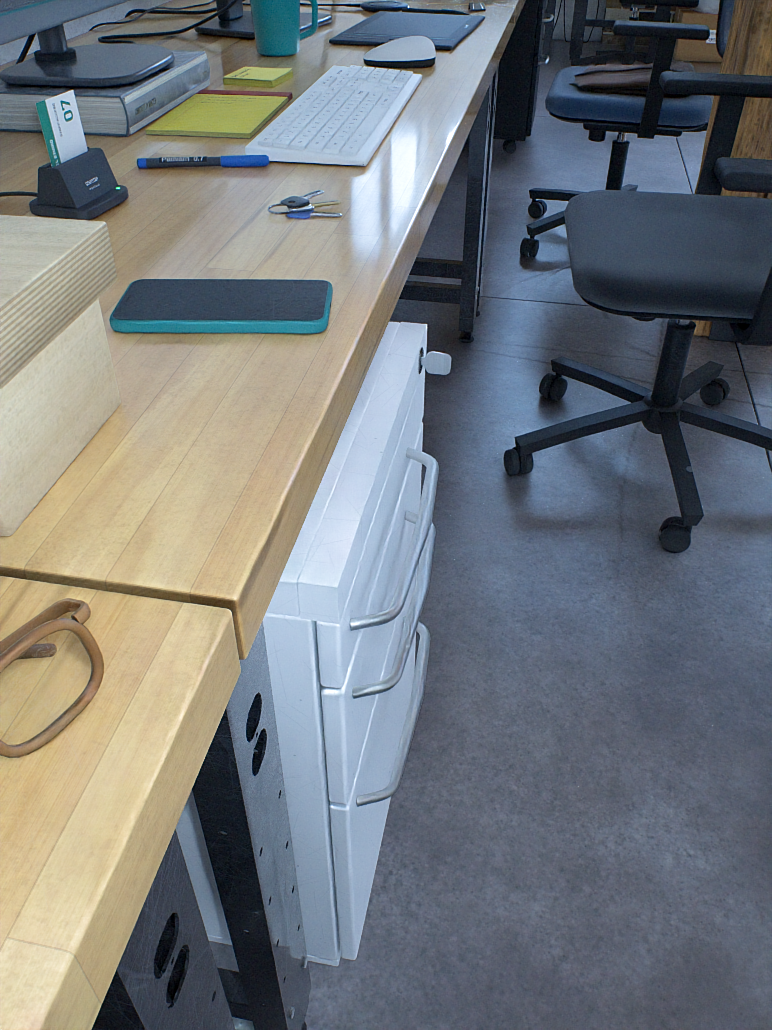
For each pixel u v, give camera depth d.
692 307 1.335
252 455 0.475
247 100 1.092
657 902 1.043
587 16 5.490
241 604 0.394
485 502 1.672
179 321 0.585
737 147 1.930
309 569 0.568
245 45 1.426
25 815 0.300
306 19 1.561
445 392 2.000
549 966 0.983
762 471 1.758
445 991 0.962
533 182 3.224
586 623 1.417
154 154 0.926
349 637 0.624
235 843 0.605
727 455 1.803
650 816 1.137
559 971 0.979
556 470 1.757
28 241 0.432
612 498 1.684
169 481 0.456
